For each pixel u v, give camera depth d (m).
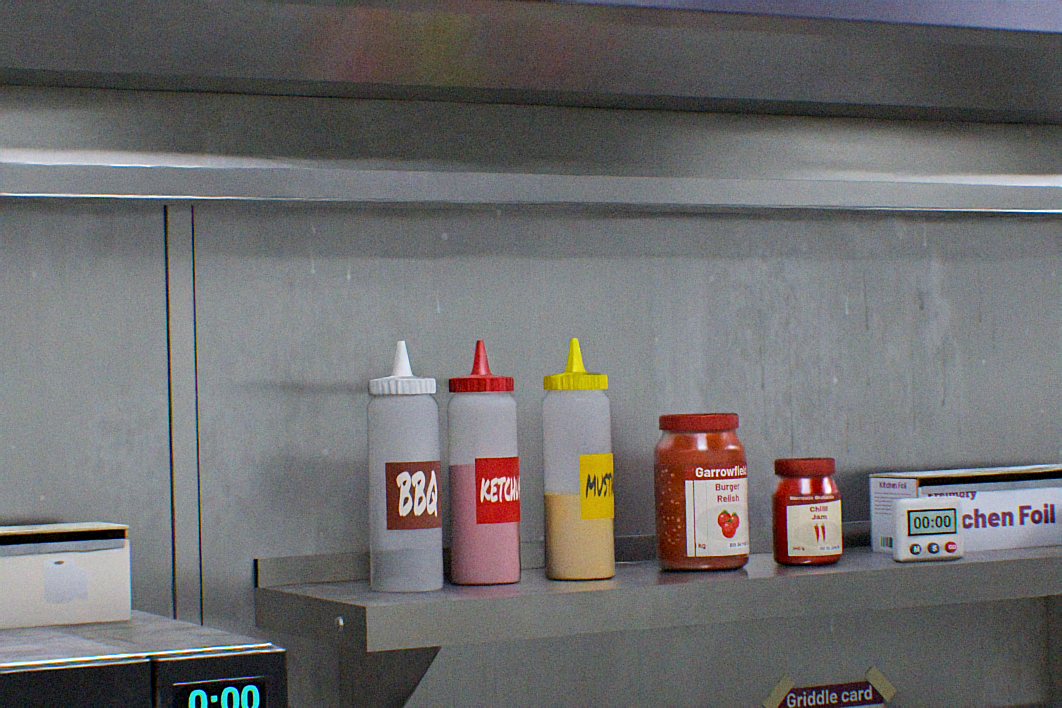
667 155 2.499
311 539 2.323
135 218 2.246
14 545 2.031
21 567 2.035
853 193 2.553
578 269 2.473
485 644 2.410
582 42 2.274
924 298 2.686
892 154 2.638
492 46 2.238
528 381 2.442
